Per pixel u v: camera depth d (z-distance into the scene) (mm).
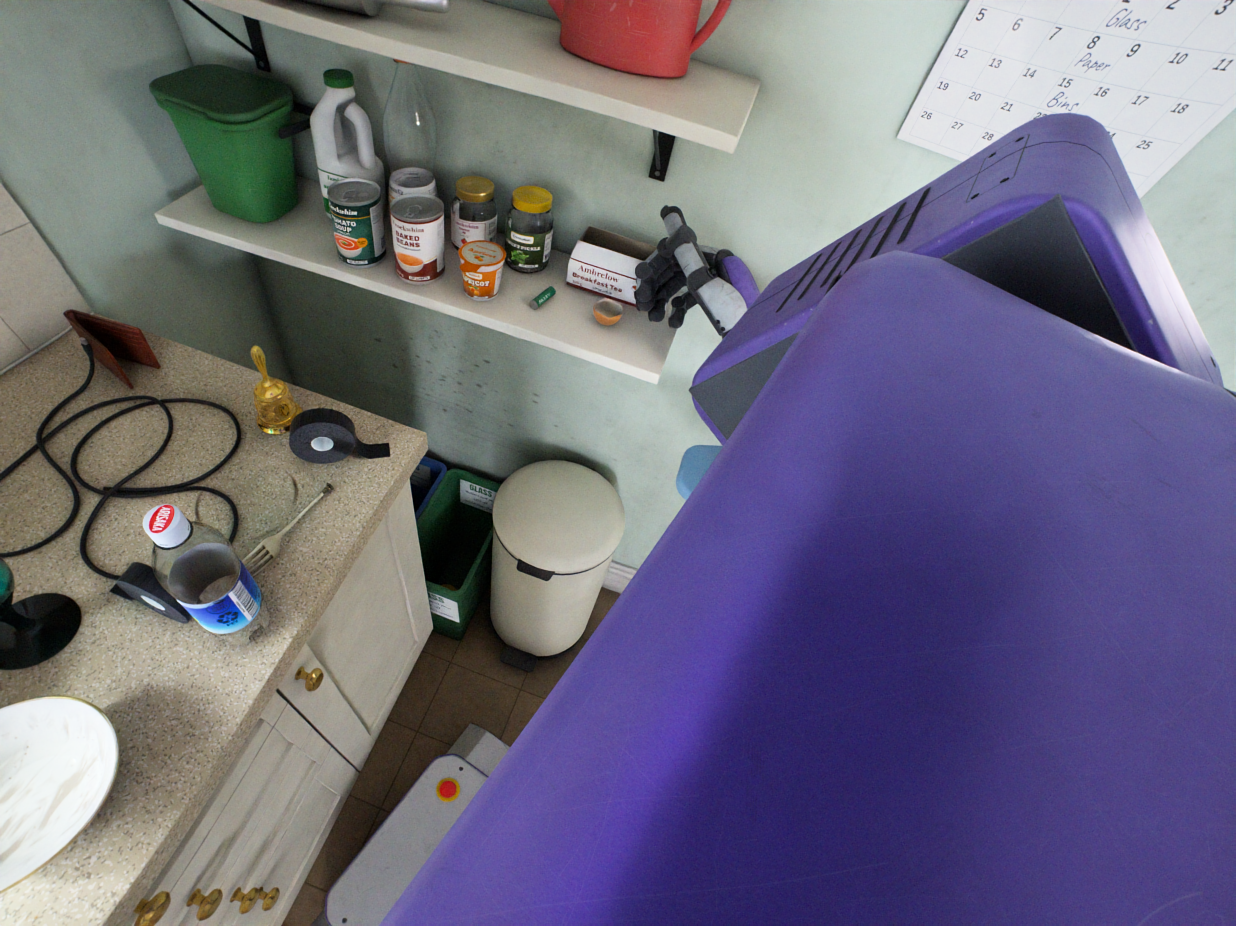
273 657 634
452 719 1479
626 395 1190
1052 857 66
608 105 581
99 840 509
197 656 619
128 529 690
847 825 65
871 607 84
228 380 852
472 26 651
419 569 1181
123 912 499
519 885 61
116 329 790
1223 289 707
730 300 730
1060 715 77
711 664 78
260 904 931
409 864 1043
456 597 1349
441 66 597
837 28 634
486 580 1643
